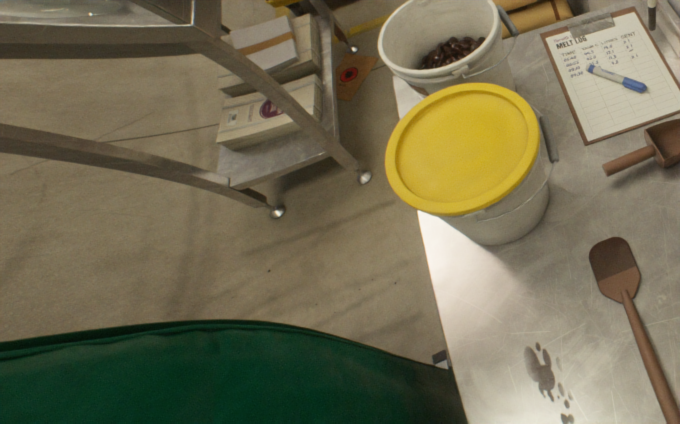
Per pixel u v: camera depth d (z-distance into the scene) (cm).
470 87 66.5
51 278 161.4
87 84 204.7
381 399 77.2
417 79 70.9
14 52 113.1
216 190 147.3
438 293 69.9
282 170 152.2
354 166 167.5
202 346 53.3
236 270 157.9
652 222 75.5
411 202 56.7
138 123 194.0
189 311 151.7
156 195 175.5
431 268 72.0
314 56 174.4
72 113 196.4
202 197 174.3
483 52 72.5
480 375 63.5
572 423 60.1
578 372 63.7
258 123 155.3
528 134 61.9
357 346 79.0
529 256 72.8
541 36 98.5
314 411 62.2
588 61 94.3
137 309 153.7
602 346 65.5
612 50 95.8
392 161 60.0
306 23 181.8
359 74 206.7
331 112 164.4
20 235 169.7
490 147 61.6
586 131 84.9
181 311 152.0
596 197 78.1
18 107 197.6
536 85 91.7
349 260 159.4
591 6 169.1
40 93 201.5
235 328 56.7
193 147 187.2
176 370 51.3
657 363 62.4
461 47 85.2
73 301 157.0
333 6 234.8
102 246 165.8
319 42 184.9
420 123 64.2
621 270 70.3
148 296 155.5
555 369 64.0
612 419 60.4
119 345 49.4
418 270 157.6
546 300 69.1
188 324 55.9
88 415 47.4
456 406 107.6
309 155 154.4
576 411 61.0
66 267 162.9
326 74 174.8
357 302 151.3
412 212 169.5
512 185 57.9
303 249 161.6
